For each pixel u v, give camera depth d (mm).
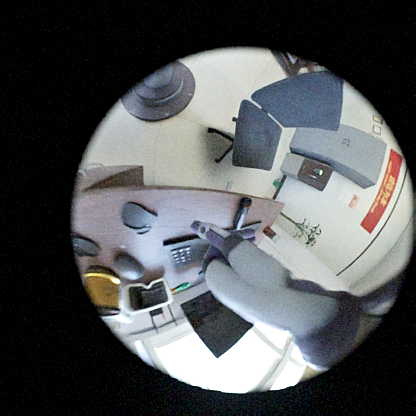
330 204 1162
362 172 424
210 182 833
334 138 572
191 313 200
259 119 293
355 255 759
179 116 254
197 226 88
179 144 410
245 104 204
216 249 79
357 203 736
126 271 61
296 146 1106
